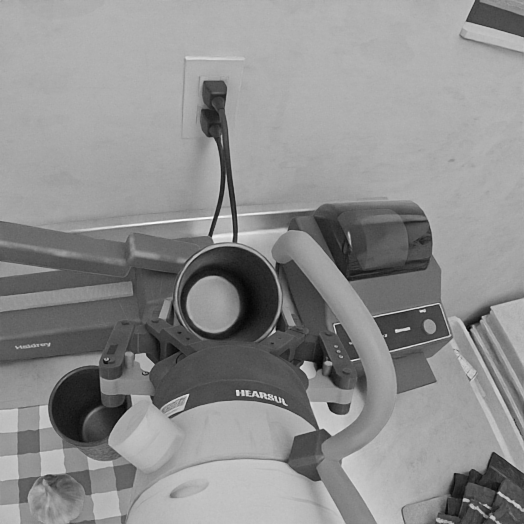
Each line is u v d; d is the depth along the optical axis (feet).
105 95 1.405
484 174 2.450
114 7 1.156
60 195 1.714
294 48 1.459
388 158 2.105
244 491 0.311
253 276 1.079
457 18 1.483
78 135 1.504
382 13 1.409
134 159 1.684
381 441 1.538
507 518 1.204
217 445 0.368
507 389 4.197
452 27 1.517
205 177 1.884
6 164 1.495
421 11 1.430
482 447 1.572
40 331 1.350
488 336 4.413
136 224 1.854
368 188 2.267
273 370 0.534
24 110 1.341
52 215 1.791
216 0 1.233
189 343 0.704
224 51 1.399
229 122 1.648
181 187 1.893
